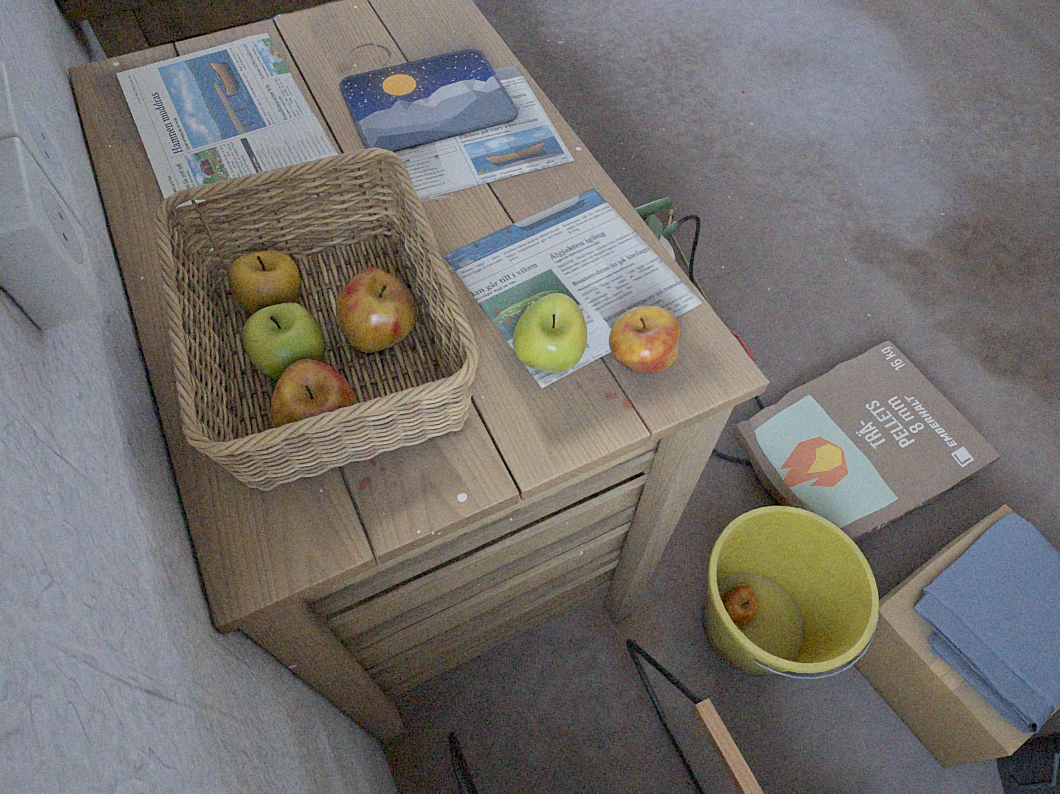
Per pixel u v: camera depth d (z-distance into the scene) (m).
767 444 1.618
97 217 0.793
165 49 0.985
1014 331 1.889
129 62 0.969
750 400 1.766
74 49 1.109
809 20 2.605
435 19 1.031
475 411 0.697
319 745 0.820
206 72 0.955
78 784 0.310
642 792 1.325
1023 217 2.106
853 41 2.543
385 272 0.707
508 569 1.046
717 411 0.718
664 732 1.378
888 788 1.334
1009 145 2.269
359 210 0.773
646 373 0.723
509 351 0.734
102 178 0.854
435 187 0.854
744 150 2.238
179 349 0.598
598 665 1.439
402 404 0.598
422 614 1.018
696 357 0.734
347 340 0.711
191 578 0.594
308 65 0.972
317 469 0.643
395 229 0.798
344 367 0.711
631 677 1.428
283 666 0.802
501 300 0.767
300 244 0.777
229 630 0.602
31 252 0.434
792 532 1.384
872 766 1.353
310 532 0.631
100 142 0.886
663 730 1.380
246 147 0.882
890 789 1.334
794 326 1.886
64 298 0.469
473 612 1.157
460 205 0.840
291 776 0.650
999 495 1.645
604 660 1.444
